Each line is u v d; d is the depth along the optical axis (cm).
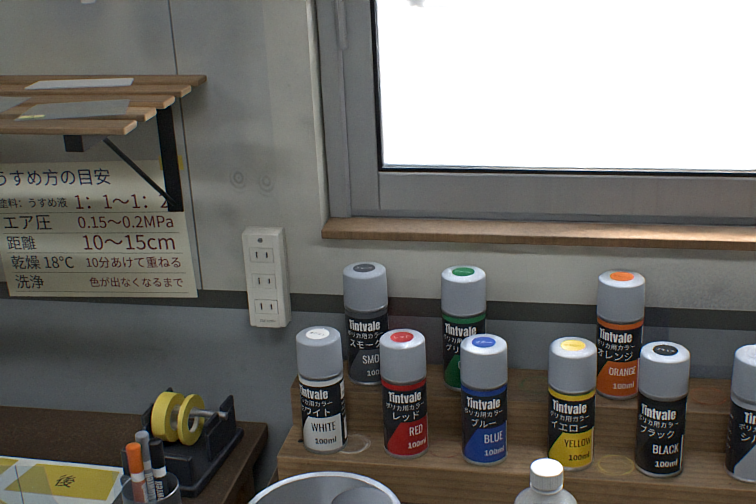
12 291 137.8
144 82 119.1
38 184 131.0
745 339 120.9
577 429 113.2
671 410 110.1
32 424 139.7
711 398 118.5
